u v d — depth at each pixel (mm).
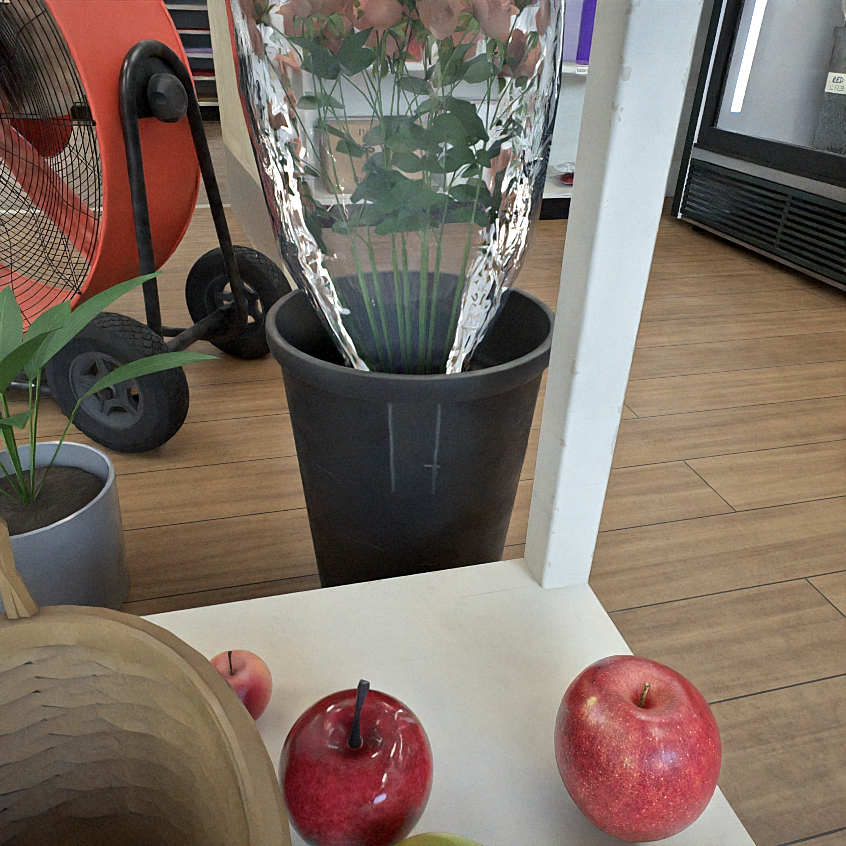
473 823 354
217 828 291
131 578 784
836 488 976
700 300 1644
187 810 319
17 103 1015
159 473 965
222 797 277
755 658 706
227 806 279
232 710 271
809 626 747
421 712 411
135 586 773
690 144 2124
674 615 756
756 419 1144
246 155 1743
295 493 932
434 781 374
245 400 1156
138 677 314
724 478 990
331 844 303
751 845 348
